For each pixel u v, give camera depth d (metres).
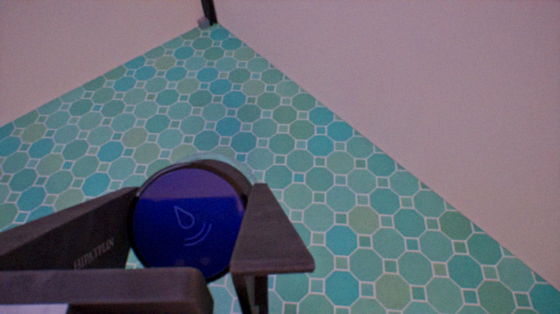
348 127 0.564
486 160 0.385
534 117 0.313
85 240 0.120
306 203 0.489
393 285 0.421
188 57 0.681
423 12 0.342
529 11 0.267
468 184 0.428
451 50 0.341
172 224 0.154
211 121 0.583
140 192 0.153
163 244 0.153
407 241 0.451
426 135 0.438
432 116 0.412
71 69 0.615
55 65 0.592
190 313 0.071
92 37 0.604
